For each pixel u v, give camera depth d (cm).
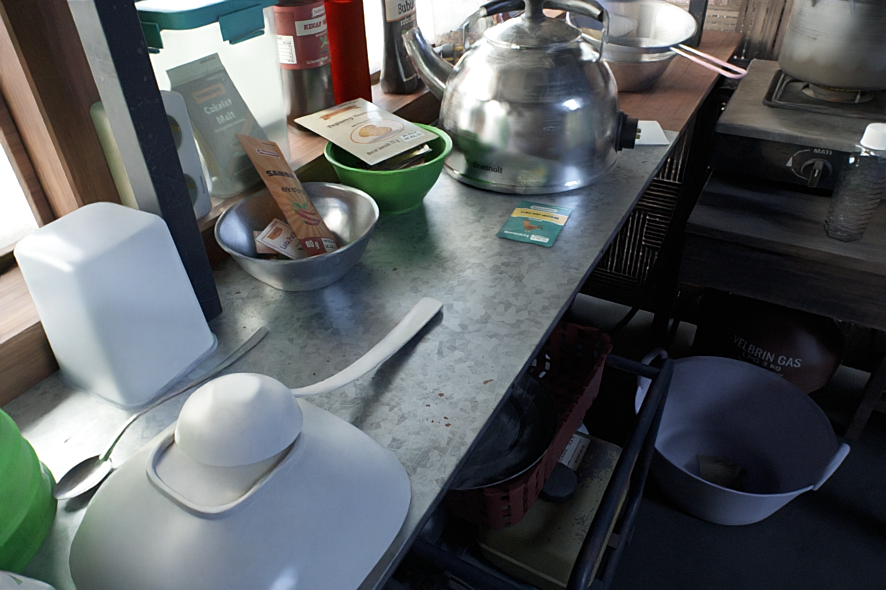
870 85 97.4
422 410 46.3
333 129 71.5
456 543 92.2
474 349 51.6
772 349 134.2
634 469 134.4
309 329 54.5
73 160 53.4
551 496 83.7
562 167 71.4
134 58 42.9
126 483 35.9
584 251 63.2
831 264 90.0
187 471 35.3
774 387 132.2
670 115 92.6
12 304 51.1
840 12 94.4
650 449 115.3
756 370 134.1
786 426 130.1
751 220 96.8
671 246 155.3
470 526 94.4
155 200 47.8
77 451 44.2
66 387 49.6
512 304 56.4
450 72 77.9
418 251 64.2
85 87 52.7
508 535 82.9
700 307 167.4
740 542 119.9
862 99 106.4
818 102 105.3
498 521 77.4
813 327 133.2
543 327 53.6
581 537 80.5
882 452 135.8
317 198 65.7
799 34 101.1
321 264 55.1
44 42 48.9
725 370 137.0
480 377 48.9
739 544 119.5
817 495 127.7
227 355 52.0
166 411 47.1
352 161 74.0
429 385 48.4
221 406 34.6
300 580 33.0
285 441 35.4
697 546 119.5
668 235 147.8
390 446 43.6
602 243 64.3
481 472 75.6
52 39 49.4
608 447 92.2
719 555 117.9
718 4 129.5
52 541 38.5
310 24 70.8
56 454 44.1
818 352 132.8
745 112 103.4
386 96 89.8
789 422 129.6
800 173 100.6
